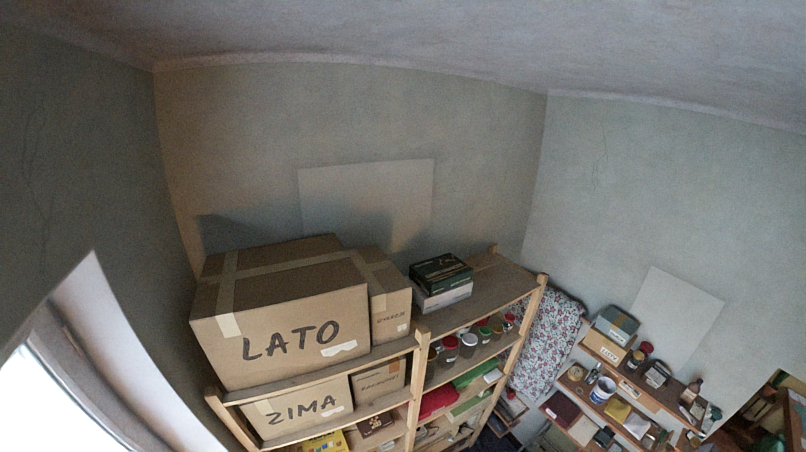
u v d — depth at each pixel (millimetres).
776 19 109
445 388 1365
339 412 917
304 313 678
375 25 556
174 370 499
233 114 756
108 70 348
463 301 1133
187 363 588
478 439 2029
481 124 1246
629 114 1006
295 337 691
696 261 795
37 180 184
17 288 133
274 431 786
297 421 823
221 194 821
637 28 329
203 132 727
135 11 262
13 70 120
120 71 397
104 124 358
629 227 1103
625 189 1100
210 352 579
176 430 487
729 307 640
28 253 160
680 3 198
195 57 625
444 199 1295
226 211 848
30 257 162
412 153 1125
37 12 128
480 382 1467
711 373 671
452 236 1410
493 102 1235
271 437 790
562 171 1430
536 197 1635
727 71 317
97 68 308
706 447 915
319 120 900
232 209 856
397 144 1078
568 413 1329
